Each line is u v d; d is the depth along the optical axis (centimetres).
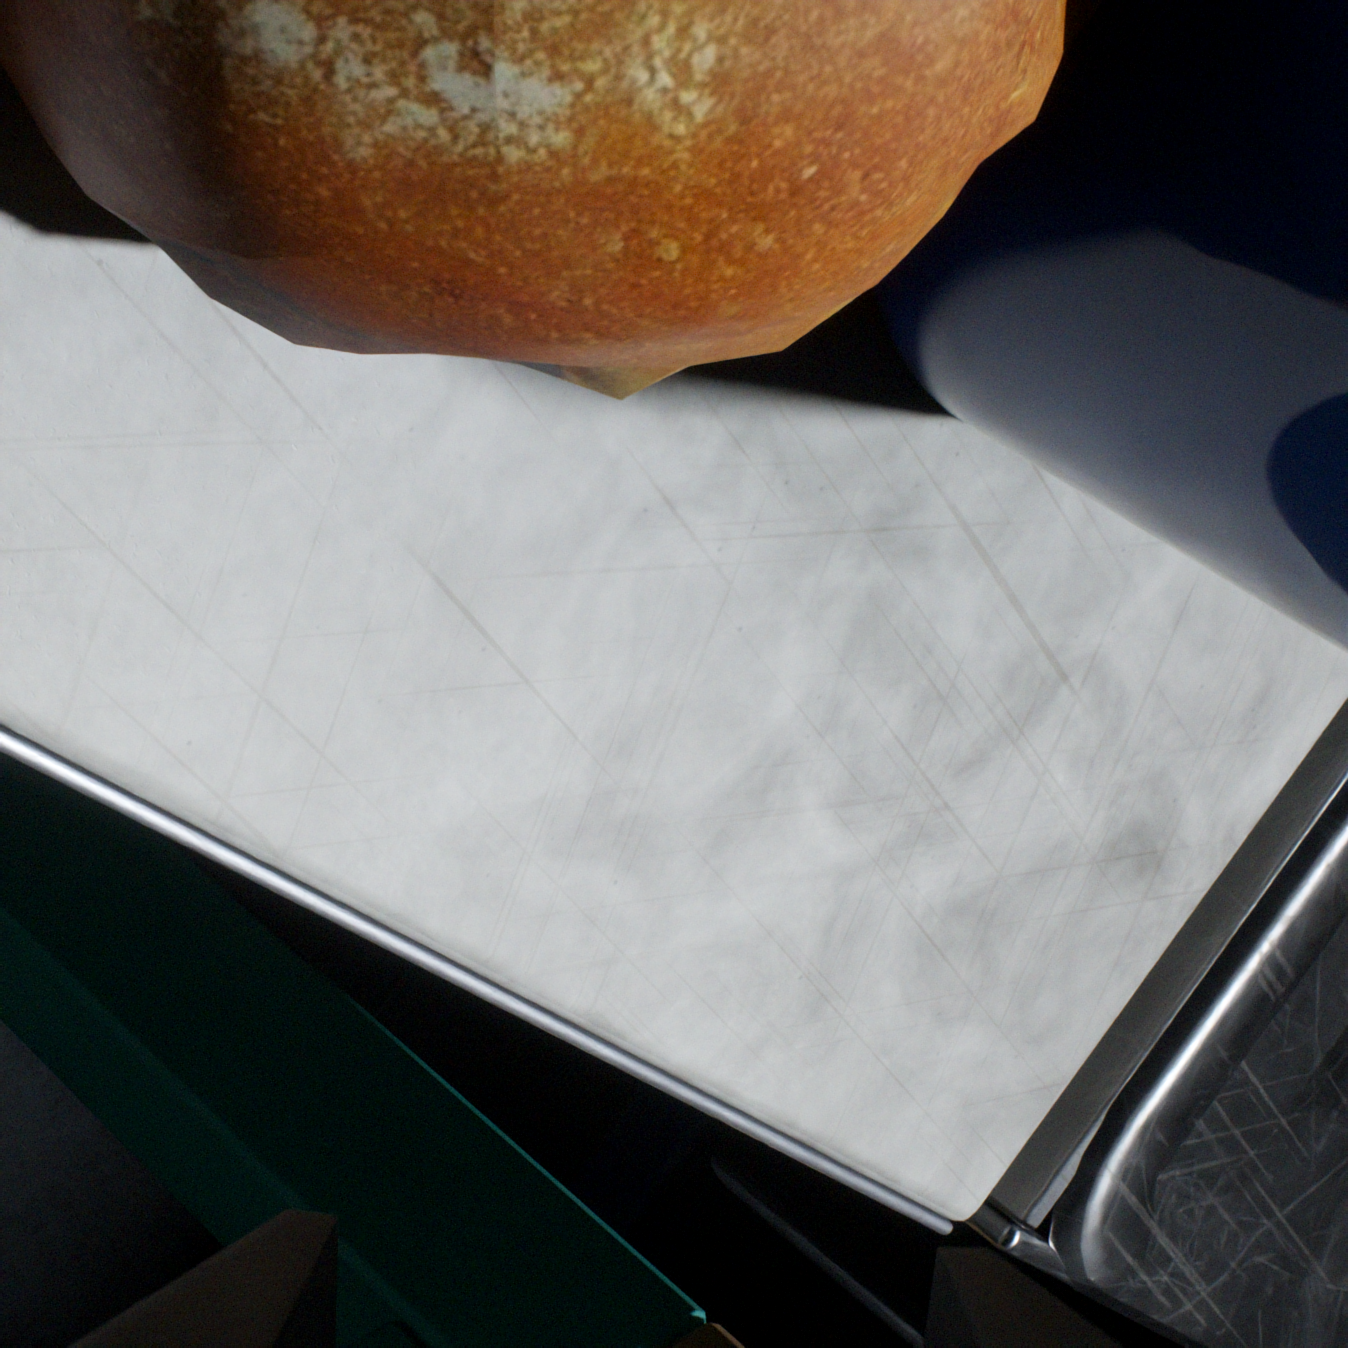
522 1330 47.4
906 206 23.3
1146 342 28.0
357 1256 48.8
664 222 22.2
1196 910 41.5
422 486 29.4
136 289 26.5
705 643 32.7
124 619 28.0
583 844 33.0
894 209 23.1
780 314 23.9
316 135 21.5
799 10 21.0
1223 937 41.1
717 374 31.0
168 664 28.6
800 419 32.0
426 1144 50.4
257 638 29.0
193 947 54.5
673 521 31.6
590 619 31.5
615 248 22.4
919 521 33.8
